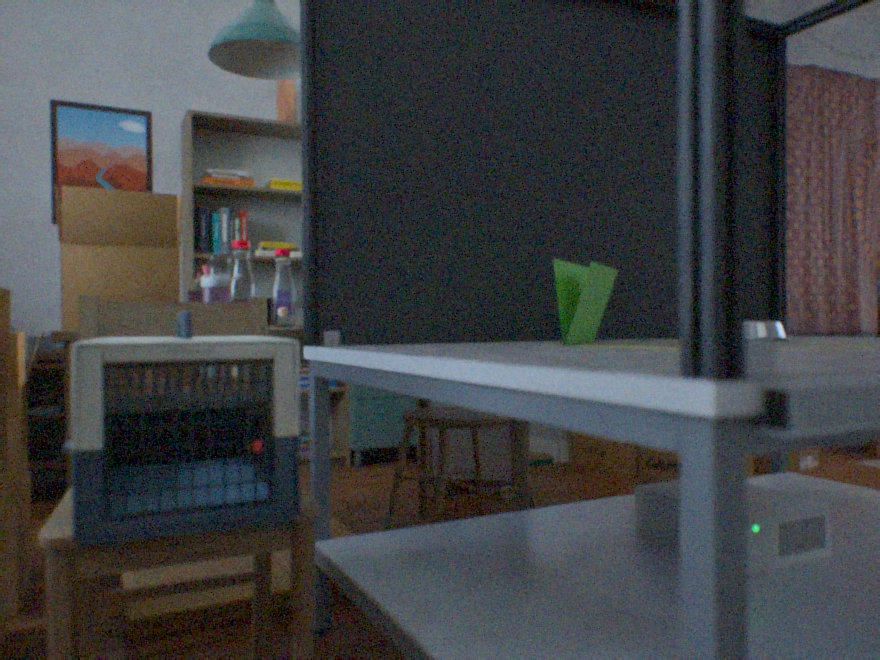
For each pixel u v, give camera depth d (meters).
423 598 1.344
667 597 1.343
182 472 1.328
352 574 1.476
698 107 0.622
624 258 2.194
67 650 1.058
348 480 3.417
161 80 3.599
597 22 2.143
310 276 1.703
